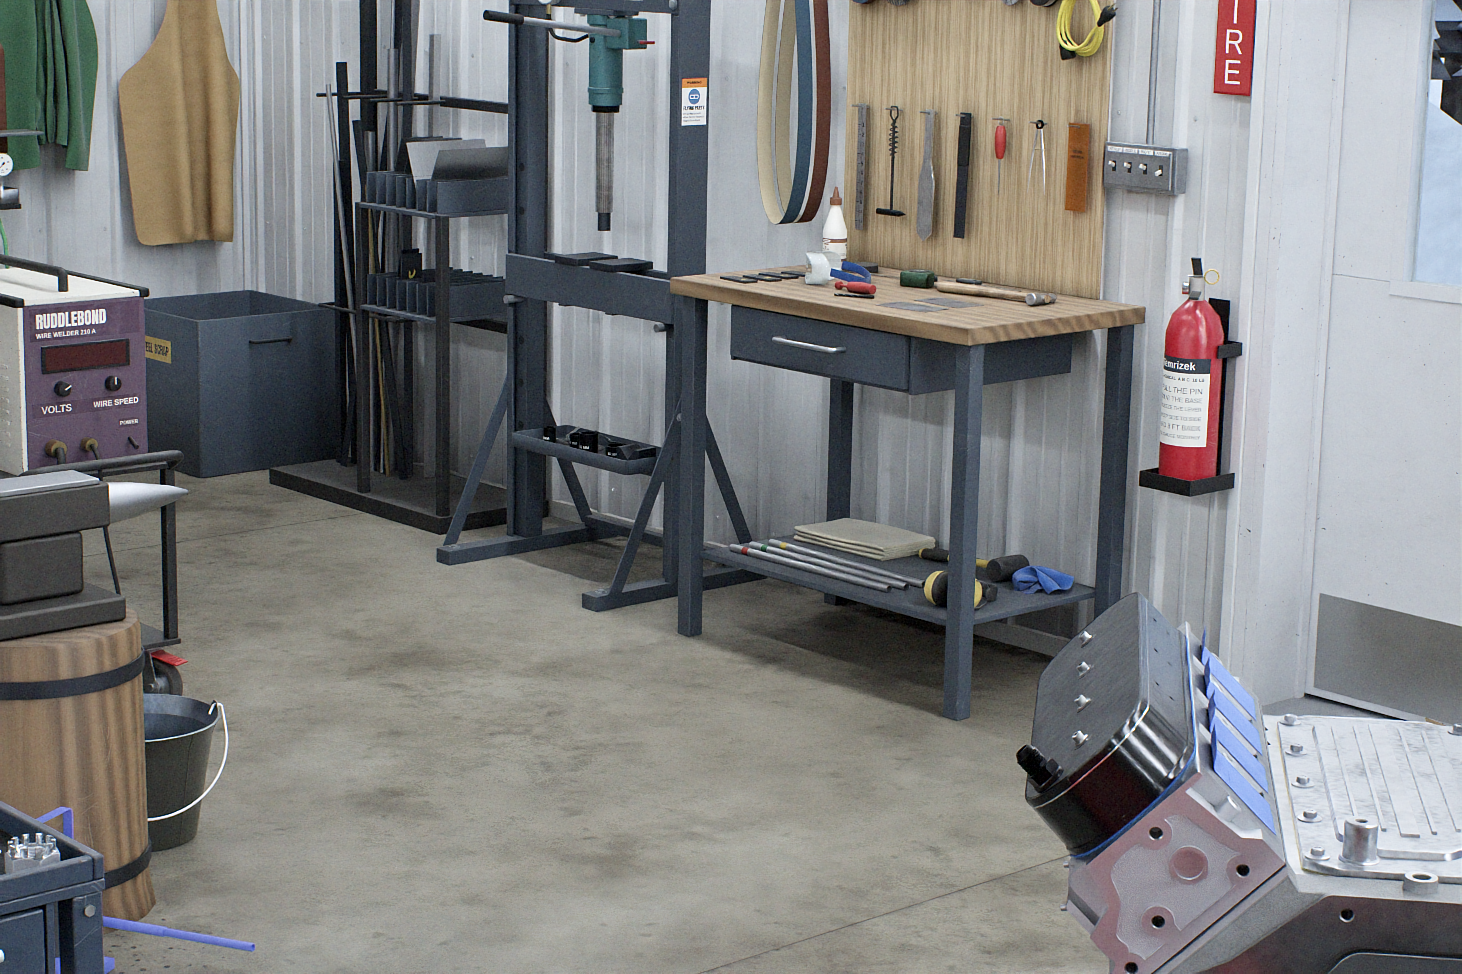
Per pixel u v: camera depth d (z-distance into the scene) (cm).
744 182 737.9
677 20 691.9
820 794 564.0
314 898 499.2
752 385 745.5
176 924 485.1
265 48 904.4
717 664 659.7
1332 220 617.3
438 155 774.8
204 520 801.5
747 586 736.5
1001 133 655.4
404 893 502.7
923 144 679.9
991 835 541.0
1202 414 614.1
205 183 898.3
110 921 460.4
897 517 709.8
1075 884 227.8
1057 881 516.0
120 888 482.3
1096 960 477.3
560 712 617.7
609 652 668.3
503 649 669.1
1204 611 637.4
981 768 583.4
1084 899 228.0
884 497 711.1
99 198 884.0
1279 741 262.2
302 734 597.4
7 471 584.8
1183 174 622.8
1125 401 638.5
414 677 643.2
